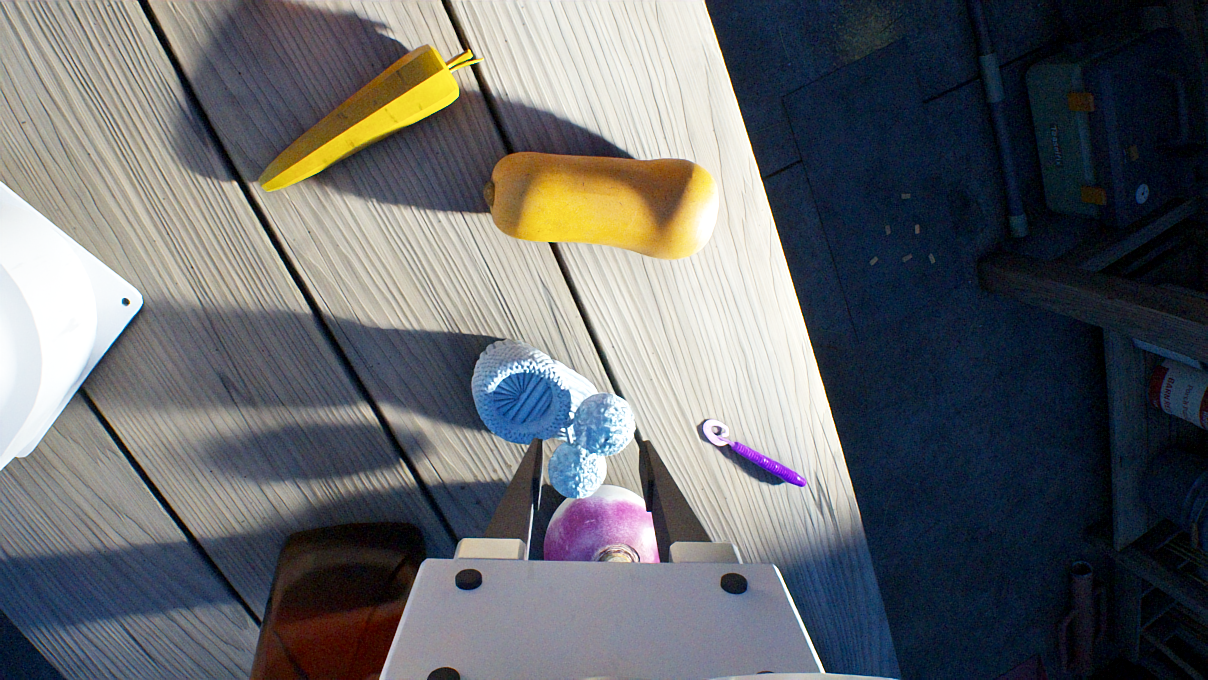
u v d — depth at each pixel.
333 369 0.419
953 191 1.461
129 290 0.372
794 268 1.424
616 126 0.415
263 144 0.371
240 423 0.415
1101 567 2.023
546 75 0.396
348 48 0.367
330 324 0.411
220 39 0.349
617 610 0.147
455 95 0.369
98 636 0.434
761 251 0.464
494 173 0.380
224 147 0.369
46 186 0.349
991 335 1.610
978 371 1.634
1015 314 1.610
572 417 0.424
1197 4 1.255
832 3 1.269
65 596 0.420
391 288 0.413
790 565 0.558
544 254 0.429
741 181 0.445
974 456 1.719
